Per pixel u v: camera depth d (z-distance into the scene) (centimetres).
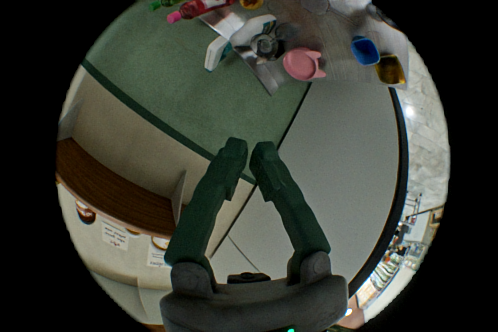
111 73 8.3
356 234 20.9
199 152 35.4
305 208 6.5
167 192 30.9
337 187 32.0
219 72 30.9
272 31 22.2
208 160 38.3
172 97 25.0
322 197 33.9
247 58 33.5
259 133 49.8
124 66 10.7
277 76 42.2
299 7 10.0
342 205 28.3
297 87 59.0
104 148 14.0
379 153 25.0
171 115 26.5
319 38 17.4
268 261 32.6
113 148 16.4
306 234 5.3
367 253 15.0
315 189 36.7
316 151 42.9
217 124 36.8
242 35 17.0
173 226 21.5
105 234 12.1
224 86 33.9
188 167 34.2
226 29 23.6
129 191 18.4
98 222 10.8
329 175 35.6
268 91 44.7
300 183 41.4
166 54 18.1
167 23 11.5
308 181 39.8
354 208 25.2
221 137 39.1
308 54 21.6
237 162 7.9
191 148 33.3
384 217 16.6
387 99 25.0
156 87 20.8
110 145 15.5
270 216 42.2
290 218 6.3
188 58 22.9
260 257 35.1
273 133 55.5
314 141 45.4
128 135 19.2
